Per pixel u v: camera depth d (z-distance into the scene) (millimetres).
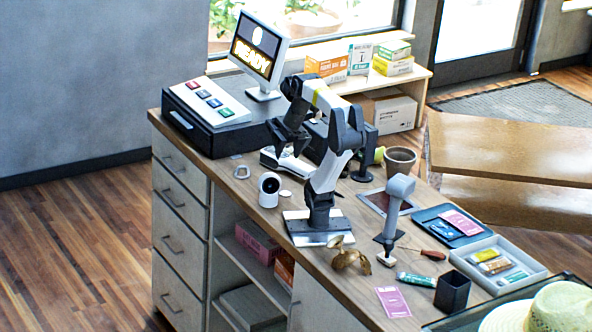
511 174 4352
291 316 2887
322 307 2714
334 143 2598
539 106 6128
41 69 4517
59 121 4701
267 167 3188
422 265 2744
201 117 3237
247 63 3362
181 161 3341
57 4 4410
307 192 2806
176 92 3379
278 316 3341
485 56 6363
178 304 3658
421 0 5693
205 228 3300
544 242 4680
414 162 3116
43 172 4775
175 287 3646
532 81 6500
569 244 4682
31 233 4395
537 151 4578
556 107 6135
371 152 3087
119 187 4824
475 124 4793
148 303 4004
